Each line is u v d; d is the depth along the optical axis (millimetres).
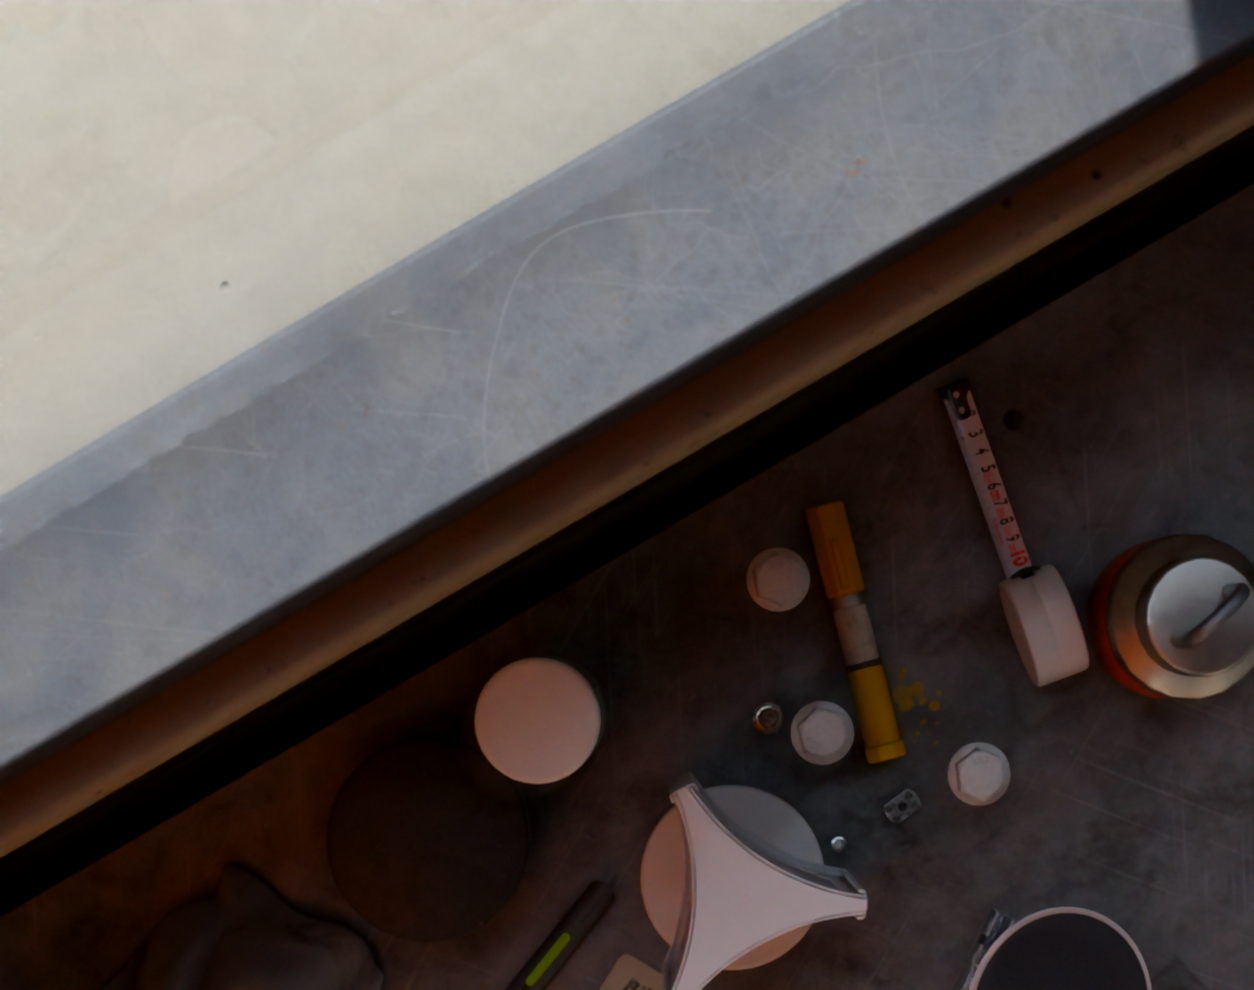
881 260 1095
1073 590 1629
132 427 1083
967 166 1087
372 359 1084
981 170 1087
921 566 1630
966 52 1089
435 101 1149
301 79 1150
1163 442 1633
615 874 1616
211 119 1149
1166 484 1631
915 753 1624
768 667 1627
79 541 1081
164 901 1622
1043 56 1089
